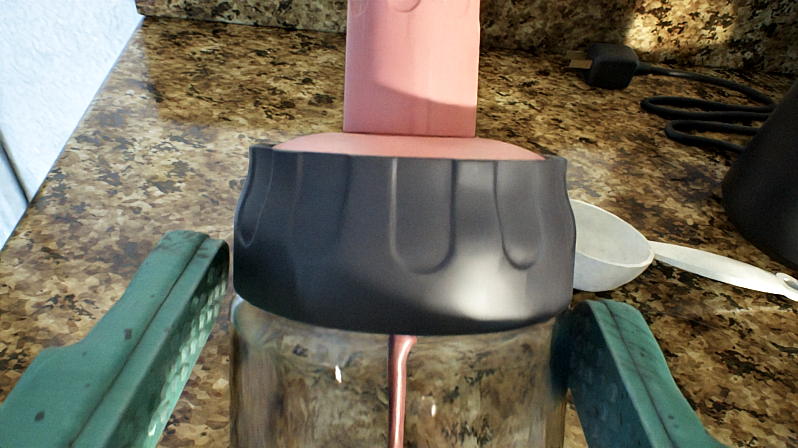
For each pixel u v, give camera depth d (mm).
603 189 360
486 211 89
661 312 293
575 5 453
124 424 70
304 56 430
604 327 103
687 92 463
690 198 364
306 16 449
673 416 85
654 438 82
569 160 377
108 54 484
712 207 360
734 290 311
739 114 437
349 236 86
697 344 282
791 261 318
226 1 438
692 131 421
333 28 457
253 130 359
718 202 365
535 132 396
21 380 70
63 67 491
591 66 439
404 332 87
